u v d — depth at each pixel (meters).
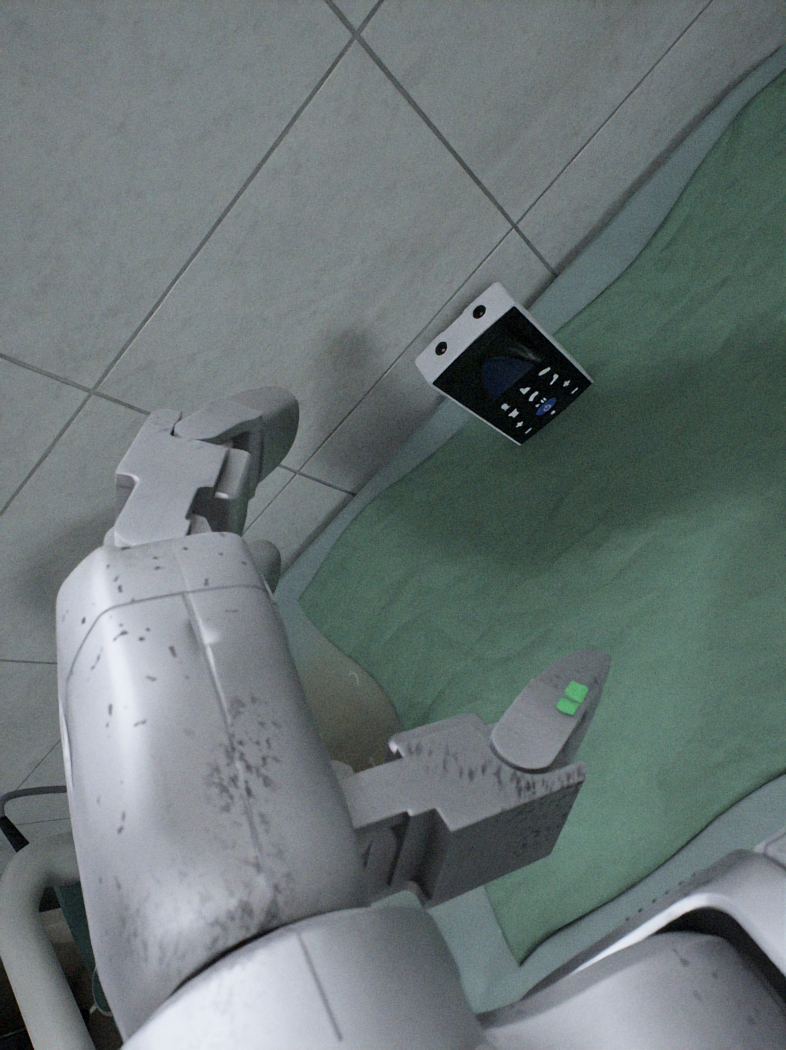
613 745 0.446
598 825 0.442
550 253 0.597
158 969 0.108
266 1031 0.094
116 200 0.400
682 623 0.438
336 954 0.102
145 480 0.169
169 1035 0.097
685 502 0.451
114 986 0.120
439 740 0.160
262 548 0.259
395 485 0.570
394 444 0.668
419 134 0.463
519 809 0.151
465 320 0.416
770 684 0.407
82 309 0.433
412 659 0.533
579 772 0.160
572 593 0.478
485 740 0.162
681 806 0.419
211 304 0.473
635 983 0.109
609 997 0.108
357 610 0.568
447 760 0.156
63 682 0.143
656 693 0.438
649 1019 0.105
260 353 0.520
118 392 0.484
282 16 0.378
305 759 0.126
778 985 0.143
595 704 0.183
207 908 0.109
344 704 0.559
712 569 0.435
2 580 0.548
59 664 0.148
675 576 0.446
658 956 0.112
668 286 0.483
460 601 0.522
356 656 0.559
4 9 0.323
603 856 0.437
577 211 0.579
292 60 0.395
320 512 0.683
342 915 0.107
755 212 0.462
